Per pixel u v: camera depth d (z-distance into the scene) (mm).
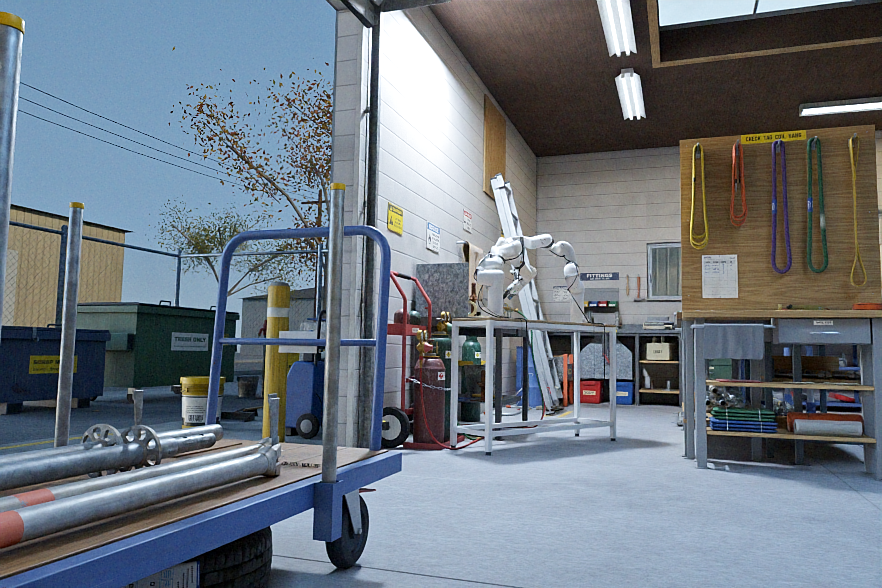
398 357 4665
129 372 6992
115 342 6978
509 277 7768
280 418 4274
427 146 5259
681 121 7829
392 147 4610
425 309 4870
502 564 1913
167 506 1265
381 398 2040
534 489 2974
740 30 6052
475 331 5254
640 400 8569
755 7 5868
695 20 6174
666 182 8758
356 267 4063
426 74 5257
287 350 2195
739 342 3517
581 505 2676
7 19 800
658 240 8727
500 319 4044
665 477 3321
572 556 2000
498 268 4313
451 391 4216
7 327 5742
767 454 4038
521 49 6043
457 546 2083
